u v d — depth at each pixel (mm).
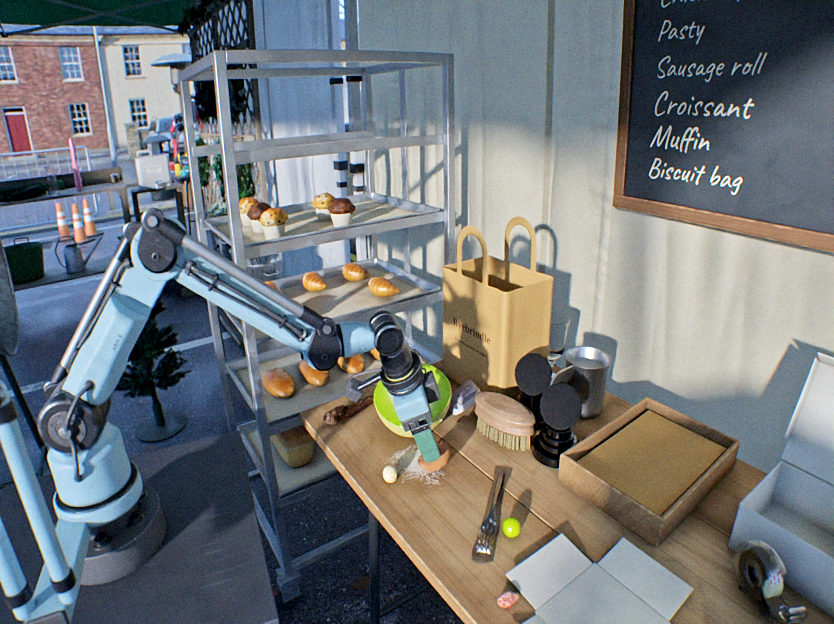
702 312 968
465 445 944
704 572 643
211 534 724
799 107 710
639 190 983
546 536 728
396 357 746
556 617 598
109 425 661
